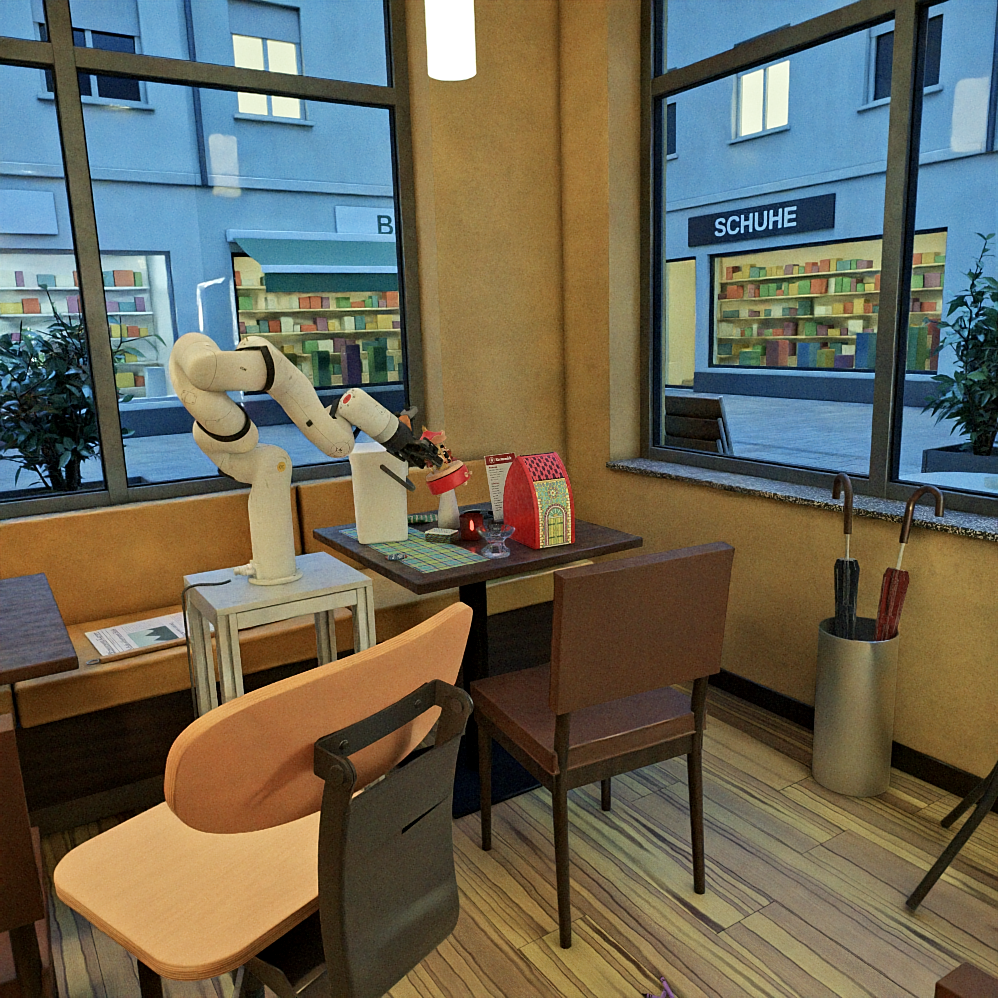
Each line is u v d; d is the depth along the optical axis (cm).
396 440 199.7
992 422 479.0
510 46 327.2
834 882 202.2
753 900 196.9
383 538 235.4
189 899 91.0
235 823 73.9
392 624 272.1
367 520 233.4
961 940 182.3
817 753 245.0
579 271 347.1
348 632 264.3
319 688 72.9
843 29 253.7
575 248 347.3
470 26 215.0
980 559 222.8
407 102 325.1
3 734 105.6
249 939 84.7
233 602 180.6
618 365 341.6
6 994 117.6
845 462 773.8
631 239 335.4
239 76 291.4
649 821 229.3
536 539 223.5
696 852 197.9
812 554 267.9
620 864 211.5
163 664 234.8
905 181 243.4
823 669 238.8
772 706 289.7
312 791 78.3
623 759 185.2
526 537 228.0
